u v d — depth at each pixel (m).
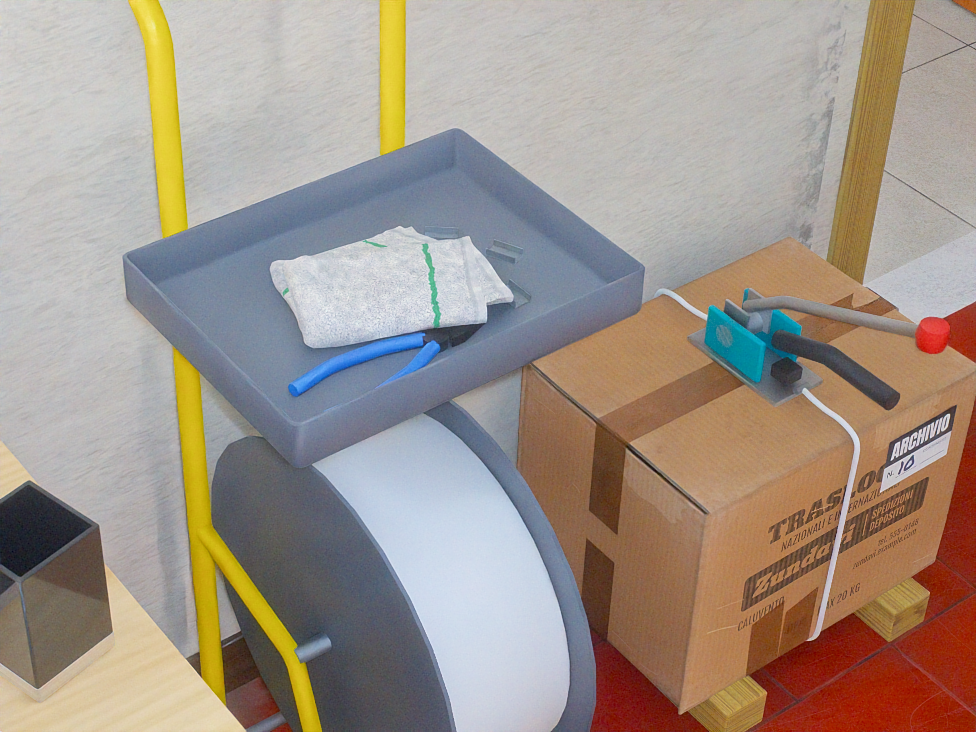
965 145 3.146
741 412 2.084
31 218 1.714
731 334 2.114
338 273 1.602
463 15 1.905
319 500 1.697
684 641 2.092
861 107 2.378
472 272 1.618
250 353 1.574
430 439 1.762
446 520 1.702
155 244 1.616
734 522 2.003
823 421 2.078
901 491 2.195
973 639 2.320
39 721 1.218
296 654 1.780
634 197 2.218
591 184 2.159
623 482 2.075
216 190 1.828
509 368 1.565
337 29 1.816
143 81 1.711
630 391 2.109
